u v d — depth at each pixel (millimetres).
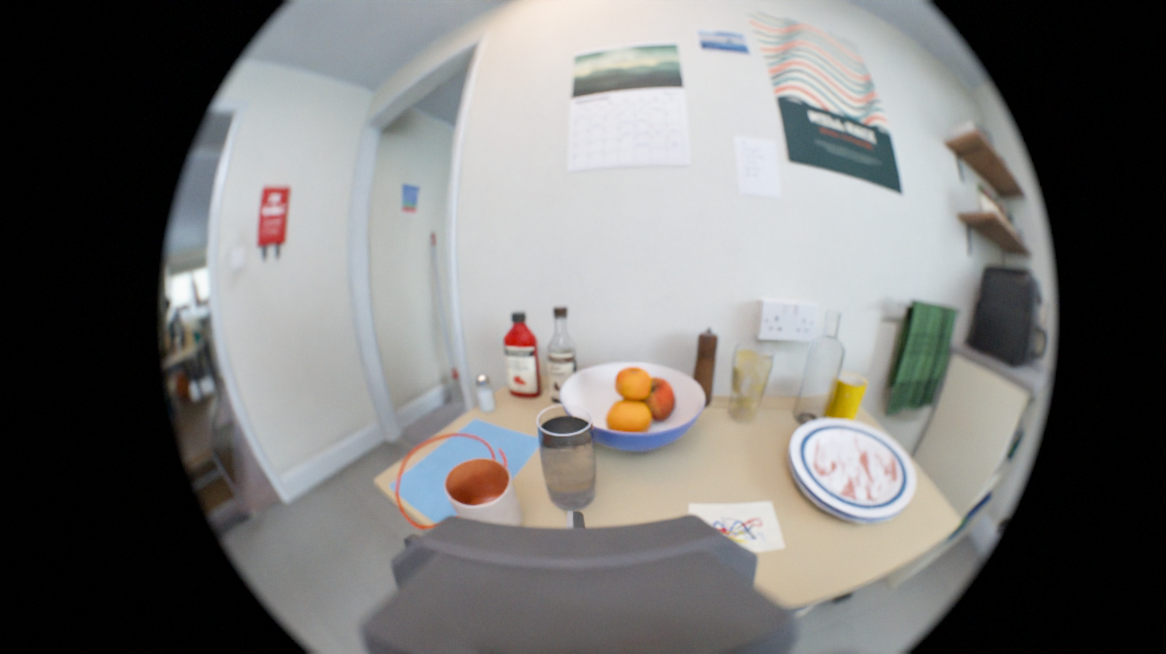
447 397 1779
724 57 393
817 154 397
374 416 1105
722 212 498
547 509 266
